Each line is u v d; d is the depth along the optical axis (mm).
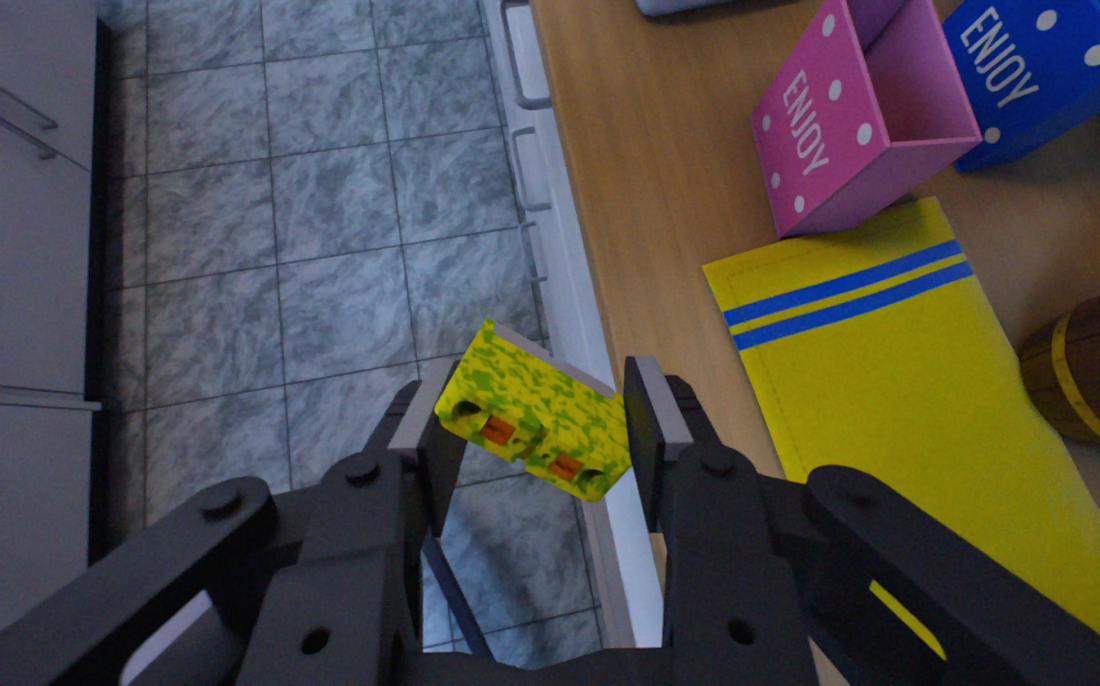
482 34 1419
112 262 1197
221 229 1232
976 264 307
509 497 1108
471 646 913
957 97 220
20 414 871
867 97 218
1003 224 316
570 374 111
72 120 1118
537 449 89
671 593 56
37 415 900
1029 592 51
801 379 280
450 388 85
